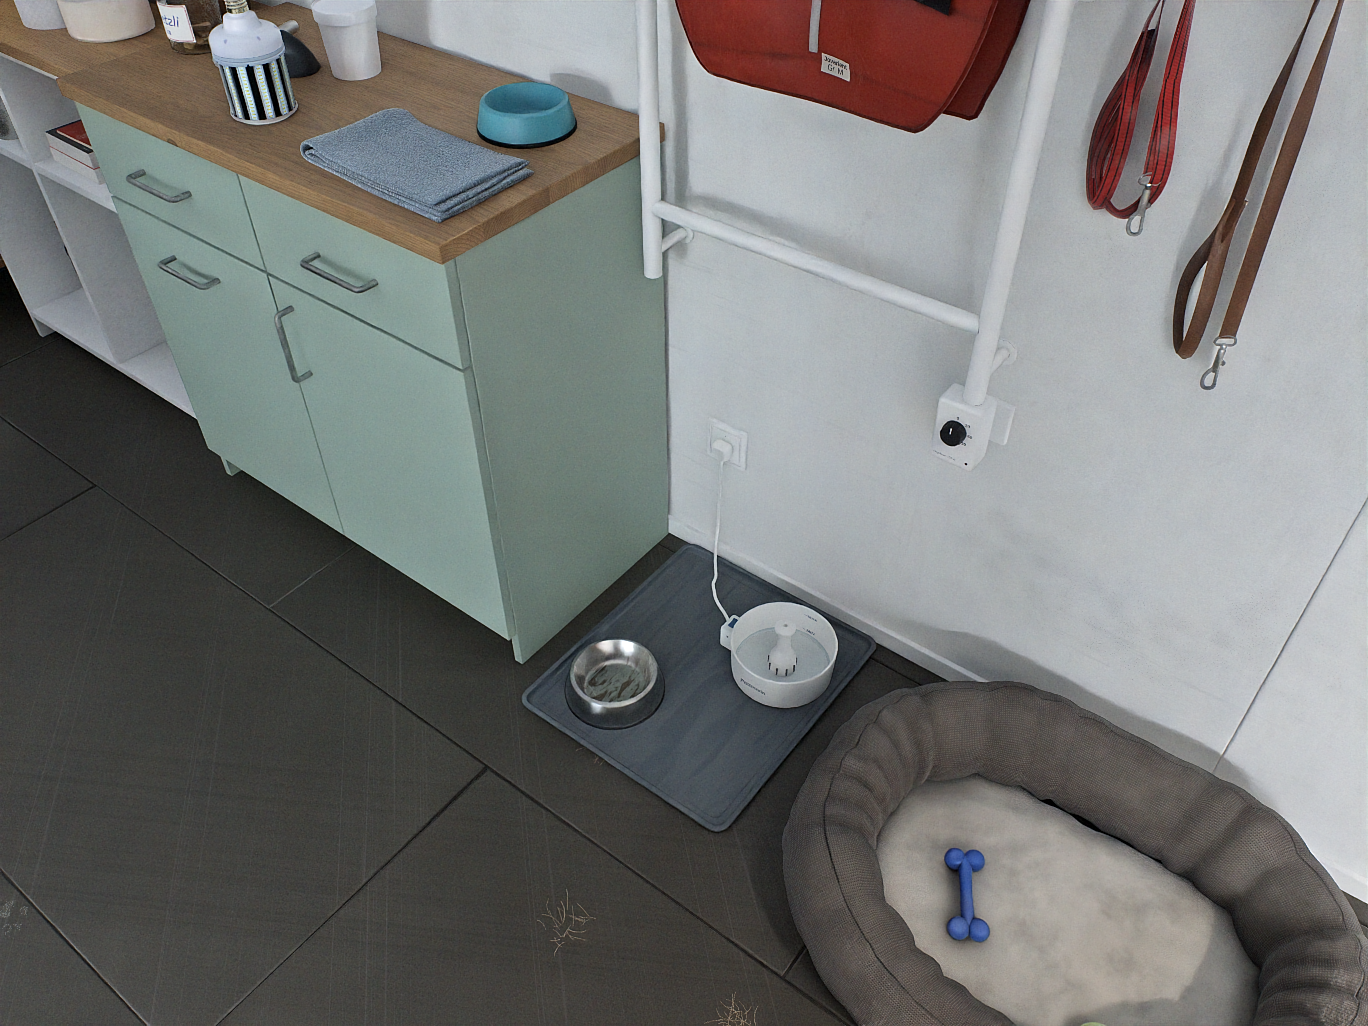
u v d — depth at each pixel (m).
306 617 2.127
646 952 1.637
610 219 1.694
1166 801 1.628
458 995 1.591
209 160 1.657
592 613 2.132
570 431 1.846
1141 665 1.720
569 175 1.563
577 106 1.735
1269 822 1.559
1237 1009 1.529
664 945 1.645
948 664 1.985
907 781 1.719
